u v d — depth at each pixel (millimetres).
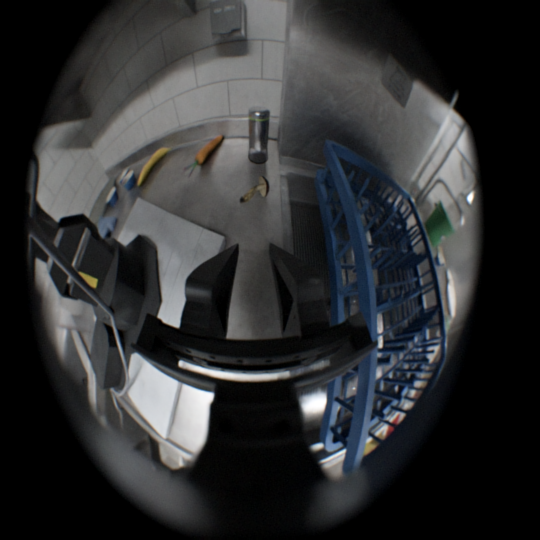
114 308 98
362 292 117
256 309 198
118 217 282
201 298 70
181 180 317
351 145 264
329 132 264
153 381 116
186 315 64
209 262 96
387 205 286
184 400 125
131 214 258
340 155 240
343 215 432
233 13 83
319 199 278
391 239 219
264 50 182
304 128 278
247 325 188
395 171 238
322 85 177
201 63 200
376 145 221
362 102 160
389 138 179
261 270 223
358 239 136
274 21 113
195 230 232
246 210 270
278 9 85
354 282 140
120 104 184
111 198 280
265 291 209
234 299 204
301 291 70
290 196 455
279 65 211
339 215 196
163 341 55
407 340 75
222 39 138
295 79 186
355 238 143
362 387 67
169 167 351
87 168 228
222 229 253
